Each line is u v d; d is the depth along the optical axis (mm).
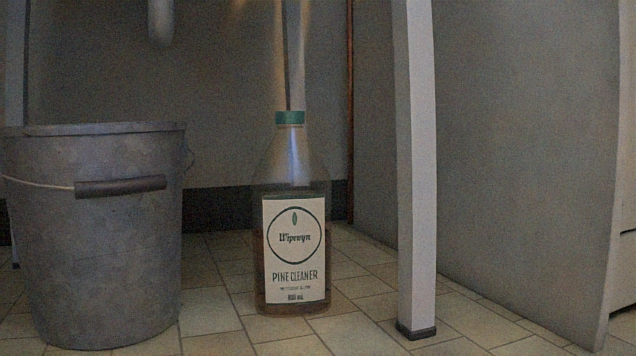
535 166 488
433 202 459
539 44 468
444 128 652
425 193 454
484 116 567
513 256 526
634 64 430
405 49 435
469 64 588
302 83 821
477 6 561
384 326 508
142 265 452
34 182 395
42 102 809
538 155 482
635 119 439
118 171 418
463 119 609
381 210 854
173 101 901
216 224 958
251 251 815
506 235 537
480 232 585
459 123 618
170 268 493
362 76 901
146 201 446
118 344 444
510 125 523
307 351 453
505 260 539
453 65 621
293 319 531
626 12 372
